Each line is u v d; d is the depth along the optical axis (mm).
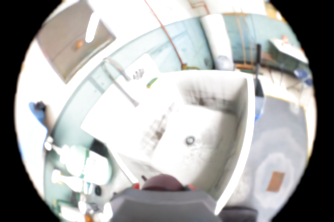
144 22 503
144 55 581
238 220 210
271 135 605
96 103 428
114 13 315
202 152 529
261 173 468
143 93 643
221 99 539
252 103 242
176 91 739
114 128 532
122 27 409
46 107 195
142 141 589
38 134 104
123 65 512
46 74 158
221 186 210
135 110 558
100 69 412
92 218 157
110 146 469
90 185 322
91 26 253
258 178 458
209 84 515
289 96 535
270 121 690
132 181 281
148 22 526
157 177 137
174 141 674
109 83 476
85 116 399
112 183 304
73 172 187
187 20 867
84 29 231
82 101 373
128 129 509
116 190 273
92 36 291
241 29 877
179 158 576
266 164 483
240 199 434
